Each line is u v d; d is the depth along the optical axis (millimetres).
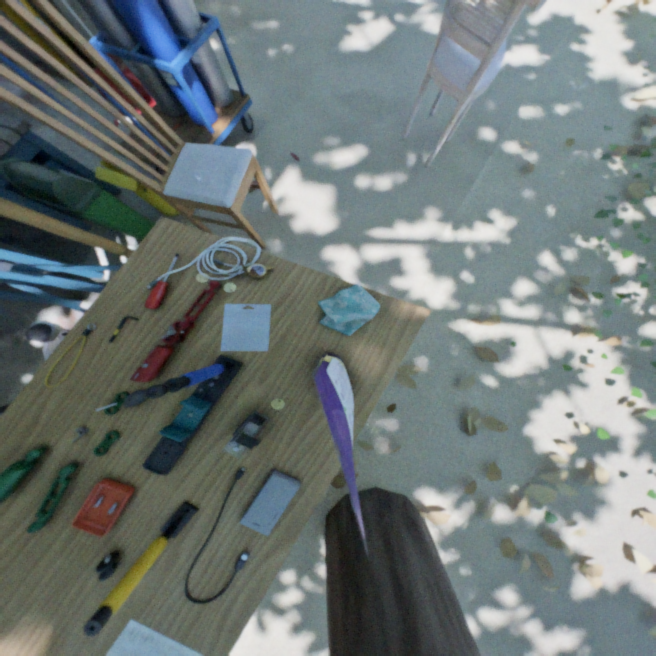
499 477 1097
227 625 353
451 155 1368
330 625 694
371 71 1460
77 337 420
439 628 622
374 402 401
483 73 849
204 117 1081
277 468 386
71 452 391
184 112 1178
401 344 416
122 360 413
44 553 369
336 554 880
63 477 370
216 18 904
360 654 585
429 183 1342
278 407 399
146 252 444
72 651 349
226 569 364
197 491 381
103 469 387
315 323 422
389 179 1346
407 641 584
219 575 363
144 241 447
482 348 1195
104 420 398
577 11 1524
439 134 1390
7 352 1205
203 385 394
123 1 724
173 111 1154
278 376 408
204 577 363
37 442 393
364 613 657
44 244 1294
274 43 1495
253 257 441
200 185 826
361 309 398
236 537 371
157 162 812
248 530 372
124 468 387
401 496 1104
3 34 1296
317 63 1470
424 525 1025
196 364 412
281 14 1530
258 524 360
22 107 521
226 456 389
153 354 377
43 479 385
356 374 408
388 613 646
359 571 767
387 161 1364
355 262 1272
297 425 396
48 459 389
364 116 1411
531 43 1487
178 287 433
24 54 1389
